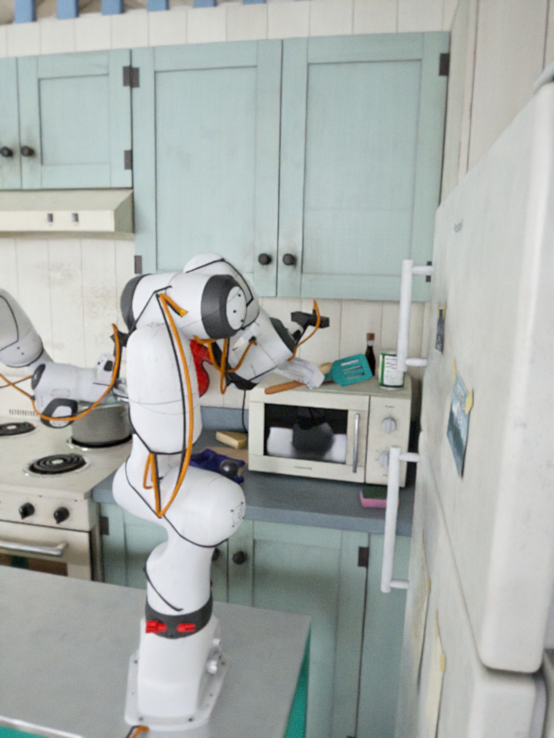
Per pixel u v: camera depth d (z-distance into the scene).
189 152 1.542
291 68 1.442
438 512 0.767
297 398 1.505
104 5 2.180
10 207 1.565
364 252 1.500
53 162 1.624
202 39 1.779
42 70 1.572
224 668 0.945
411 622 1.053
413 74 1.396
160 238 1.603
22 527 1.484
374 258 1.498
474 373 0.544
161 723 0.822
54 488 1.440
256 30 1.743
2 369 2.148
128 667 0.951
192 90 1.509
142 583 1.524
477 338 0.538
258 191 1.517
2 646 0.990
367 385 1.585
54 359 2.096
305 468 1.535
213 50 1.472
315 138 1.471
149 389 0.793
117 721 0.833
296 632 1.061
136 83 1.525
